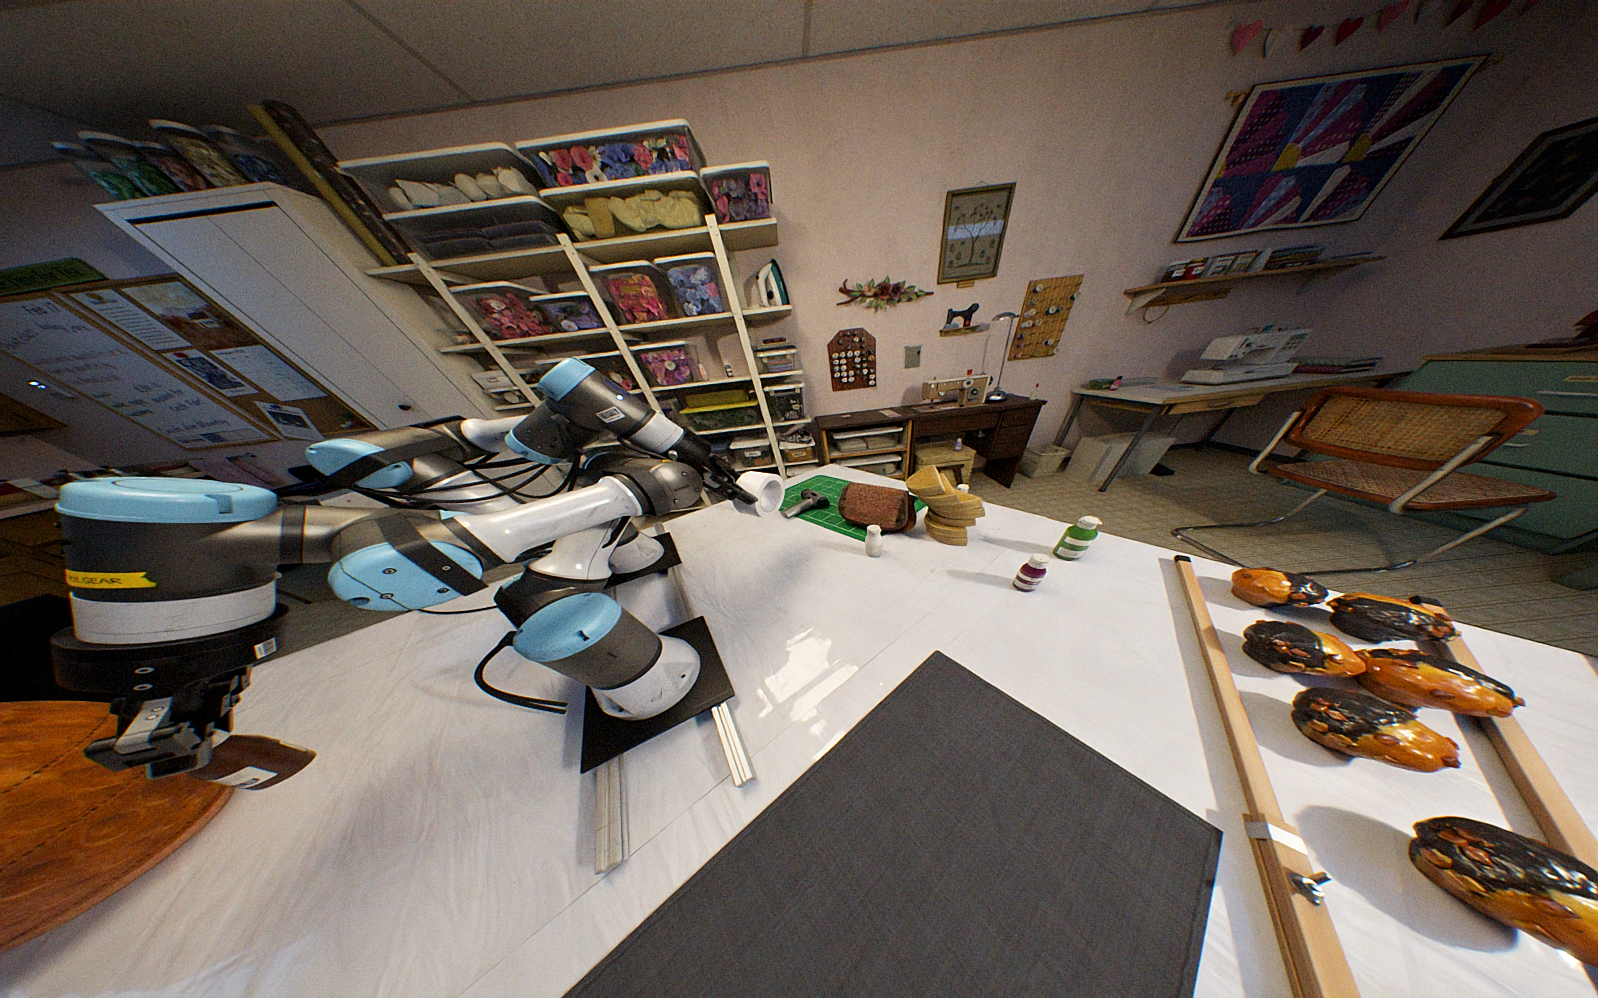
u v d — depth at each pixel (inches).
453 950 9.91
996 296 64.68
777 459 75.84
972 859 10.38
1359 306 66.78
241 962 10.16
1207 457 90.09
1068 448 94.04
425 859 11.94
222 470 76.87
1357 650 13.77
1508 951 8.04
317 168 41.21
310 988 9.55
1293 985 7.87
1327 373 64.79
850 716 14.88
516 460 16.73
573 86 42.67
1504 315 53.60
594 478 14.64
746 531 31.96
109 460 75.98
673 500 13.72
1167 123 49.53
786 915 9.76
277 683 20.60
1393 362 64.28
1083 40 43.55
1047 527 26.83
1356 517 59.81
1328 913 8.32
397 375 57.05
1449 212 56.26
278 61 35.34
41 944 11.02
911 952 8.93
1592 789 10.32
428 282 53.56
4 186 45.90
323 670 21.19
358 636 23.93
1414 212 59.26
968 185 52.88
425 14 32.66
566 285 58.51
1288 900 8.62
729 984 8.79
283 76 36.97
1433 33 45.21
